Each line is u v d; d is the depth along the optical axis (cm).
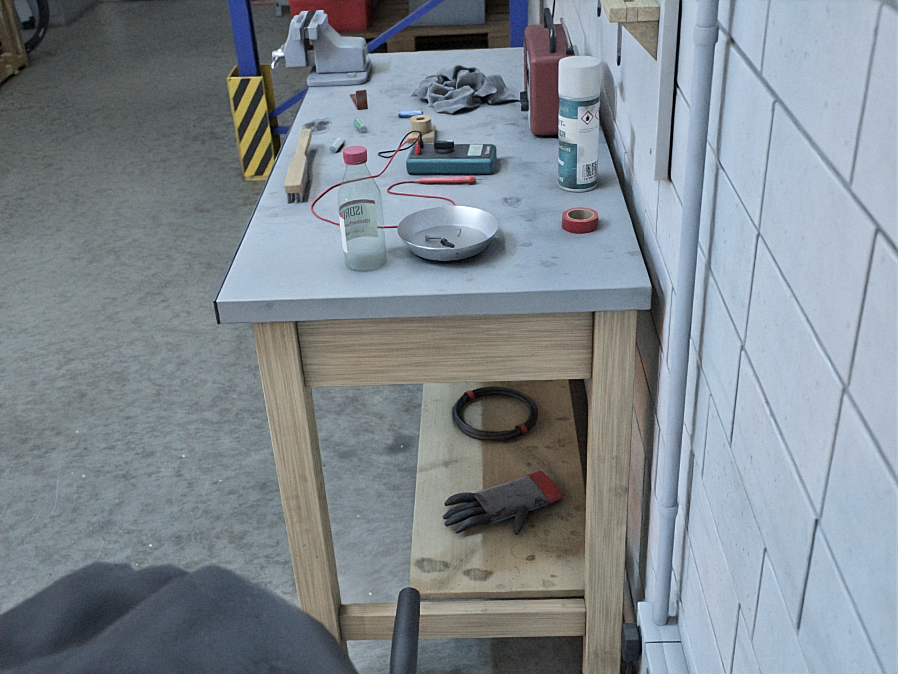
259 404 274.3
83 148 450.5
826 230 74.2
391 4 593.6
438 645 200.3
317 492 162.4
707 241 114.8
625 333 146.5
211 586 54.8
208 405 275.1
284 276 148.5
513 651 198.1
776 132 86.1
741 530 103.2
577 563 183.9
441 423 222.2
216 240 363.6
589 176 168.2
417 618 120.4
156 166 428.0
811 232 77.6
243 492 243.1
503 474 206.3
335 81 224.2
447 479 205.8
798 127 81.0
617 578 170.6
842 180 71.6
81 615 57.1
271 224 164.2
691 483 129.7
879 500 65.7
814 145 77.5
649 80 136.8
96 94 516.7
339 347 150.3
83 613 57.2
